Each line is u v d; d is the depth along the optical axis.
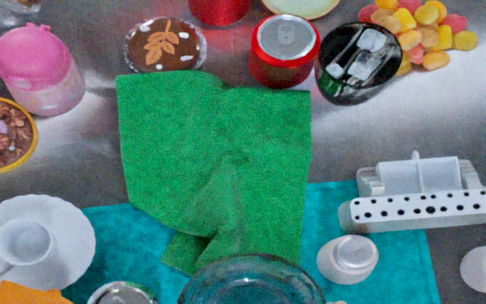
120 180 1.309
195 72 1.313
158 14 1.353
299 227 1.290
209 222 1.257
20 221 1.238
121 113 1.322
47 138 1.318
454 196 1.246
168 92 1.316
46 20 1.349
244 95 1.305
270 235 1.289
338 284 1.282
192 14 1.341
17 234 1.269
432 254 1.295
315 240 1.292
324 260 1.235
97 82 1.334
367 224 1.251
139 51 1.316
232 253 1.251
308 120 1.319
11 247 1.263
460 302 1.283
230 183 1.279
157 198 1.295
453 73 1.341
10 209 1.286
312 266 1.286
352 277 1.225
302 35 1.226
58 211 1.284
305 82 1.337
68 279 1.262
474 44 1.296
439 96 1.335
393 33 1.301
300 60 1.225
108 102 1.329
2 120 1.305
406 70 1.334
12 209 1.286
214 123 1.317
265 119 1.321
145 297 1.152
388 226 1.270
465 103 1.334
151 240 1.290
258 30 1.230
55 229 1.283
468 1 1.361
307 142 1.314
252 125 1.317
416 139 1.323
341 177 1.313
